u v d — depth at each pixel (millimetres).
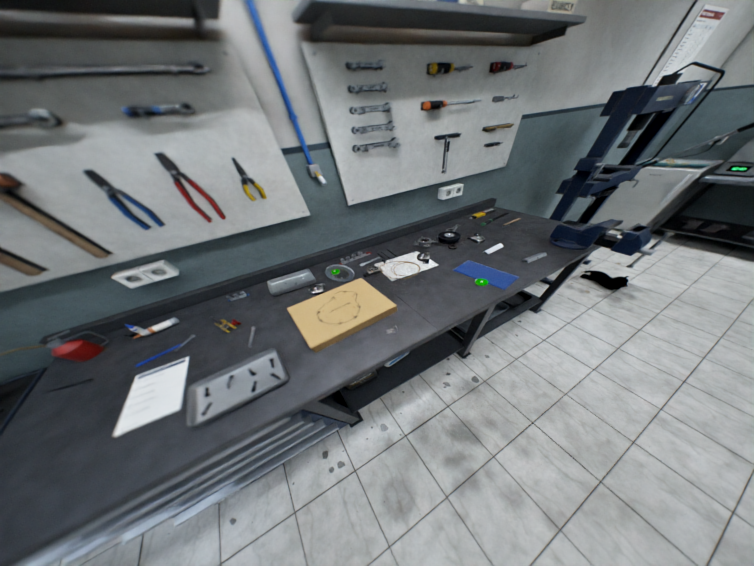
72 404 622
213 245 854
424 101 842
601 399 1179
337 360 657
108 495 450
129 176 598
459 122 976
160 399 609
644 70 1405
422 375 1381
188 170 648
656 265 2029
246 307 900
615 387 1220
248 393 590
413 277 960
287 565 827
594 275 1912
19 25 417
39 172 522
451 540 838
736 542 775
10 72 415
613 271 2018
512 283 866
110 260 703
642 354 1358
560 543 809
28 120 447
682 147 2236
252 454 662
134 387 647
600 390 1215
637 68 1359
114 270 753
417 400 1263
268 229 917
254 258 975
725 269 1901
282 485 1015
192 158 635
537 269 924
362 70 687
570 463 984
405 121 858
